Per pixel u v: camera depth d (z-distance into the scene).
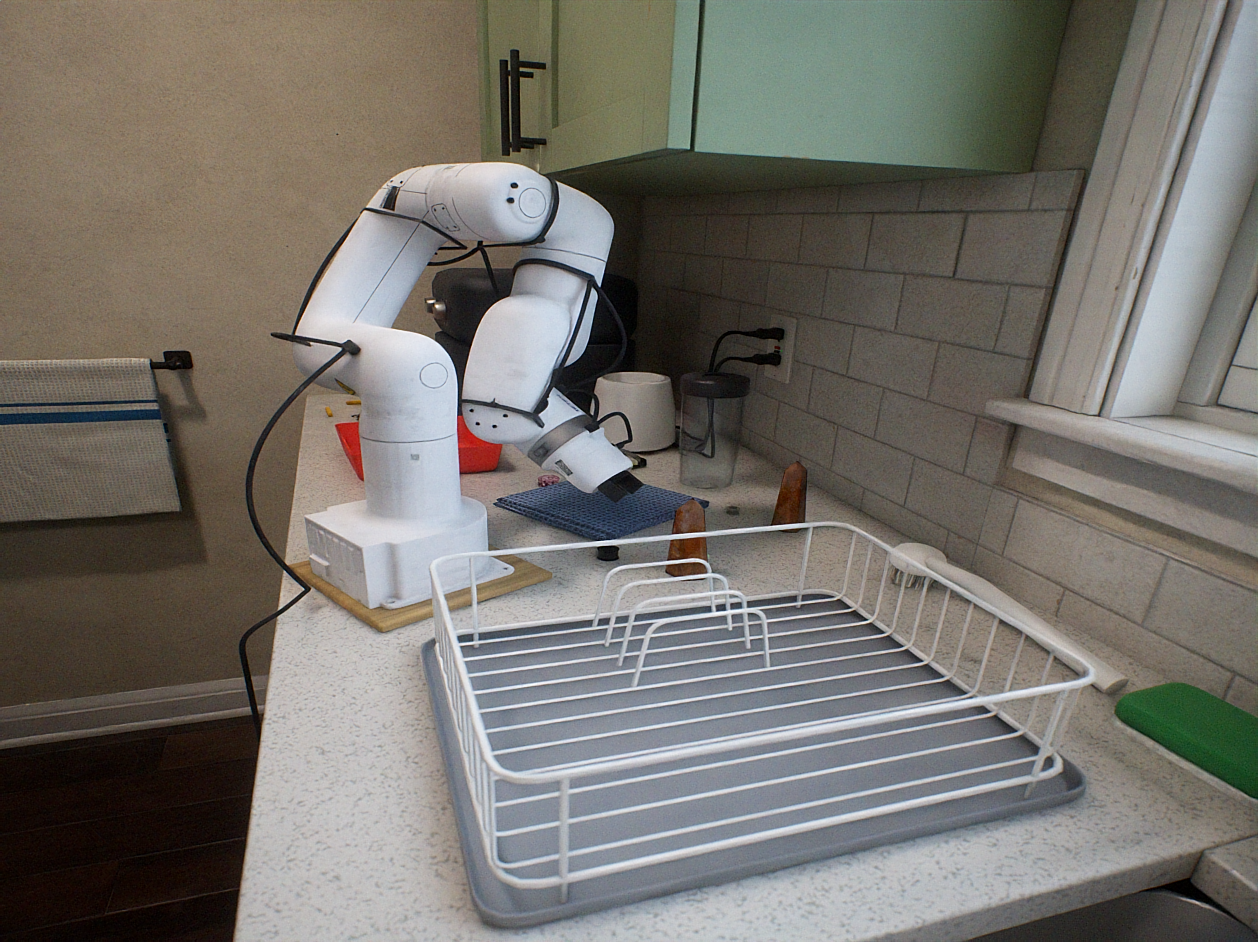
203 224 1.402
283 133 1.379
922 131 0.675
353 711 0.564
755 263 1.194
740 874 0.424
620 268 1.656
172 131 1.331
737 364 1.285
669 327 1.535
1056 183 0.687
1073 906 0.444
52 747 1.689
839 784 0.502
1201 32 0.562
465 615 0.707
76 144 1.301
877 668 0.638
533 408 0.736
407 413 0.670
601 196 1.582
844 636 0.688
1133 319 0.647
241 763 1.658
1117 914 0.465
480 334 0.730
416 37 1.376
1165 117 0.590
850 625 0.672
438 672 0.613
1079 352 0.684
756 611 0.573
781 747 0.536
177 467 1.565
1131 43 0.606
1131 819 0.482
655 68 0.624
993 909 0.419
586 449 0.779
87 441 1.425
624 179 0.999
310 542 0.745
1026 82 0.683
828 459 1.066
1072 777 0.511
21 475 1.420
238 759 1.669
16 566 1.555
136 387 1.414
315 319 0.724
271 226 1.434
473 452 1.089
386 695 0.584
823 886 0.425
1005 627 0.716
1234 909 0.445
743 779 0.504
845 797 0.465
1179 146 0.592
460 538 0.722
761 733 0.551
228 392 1.533
